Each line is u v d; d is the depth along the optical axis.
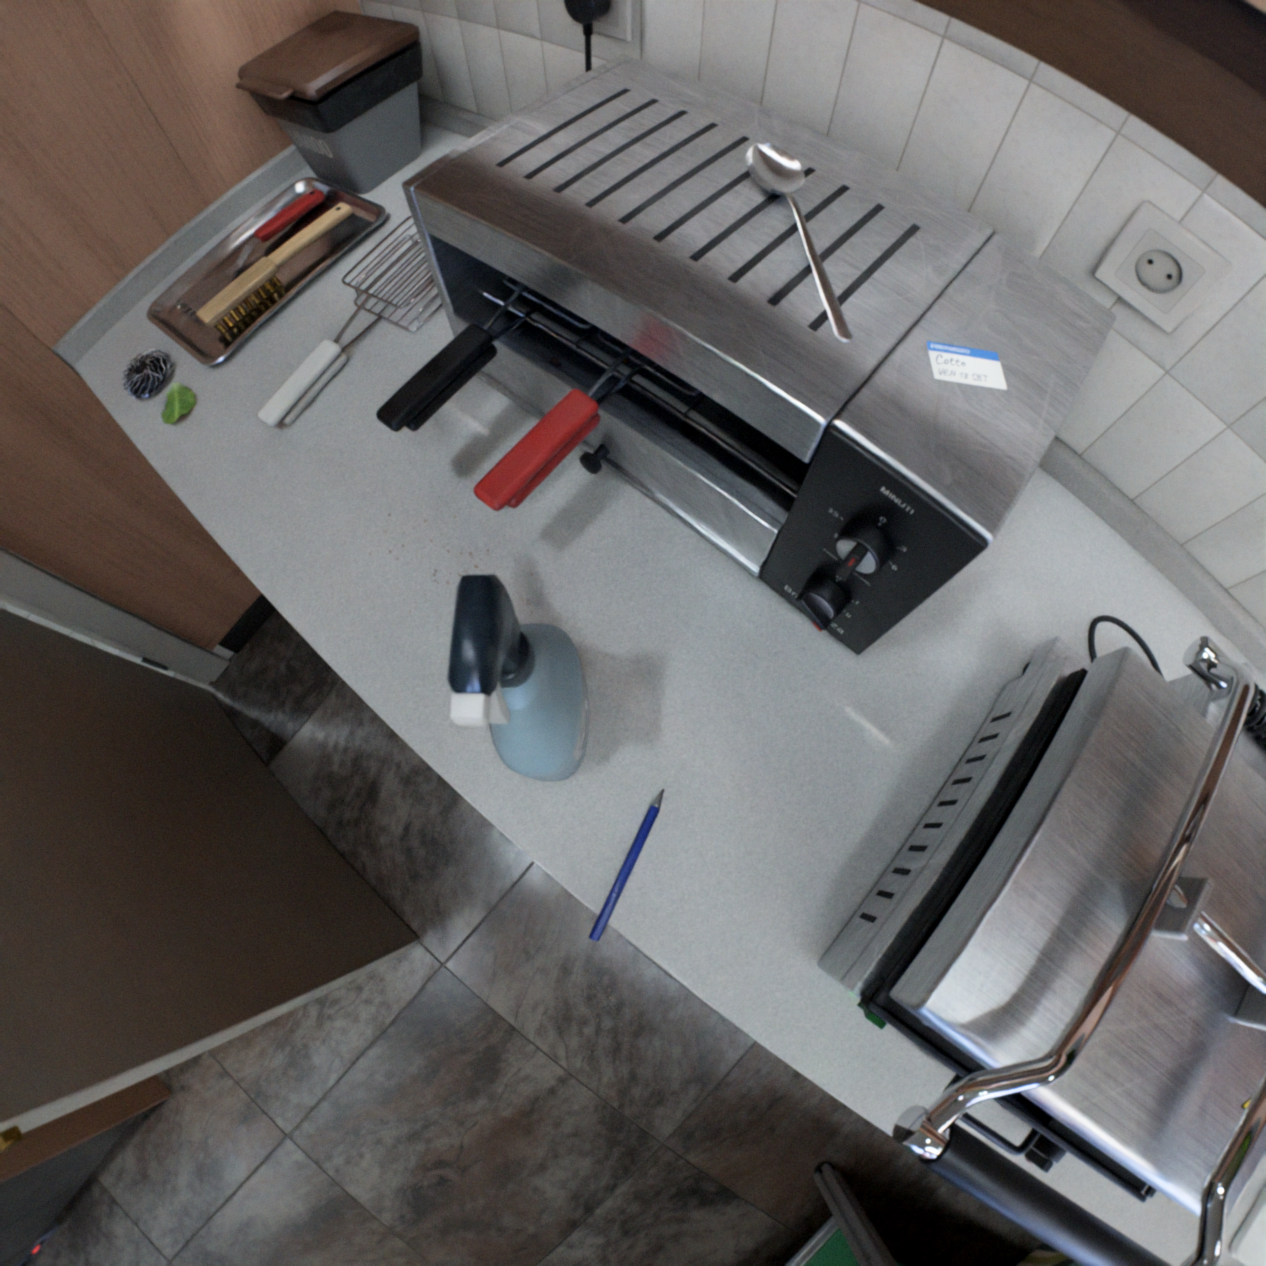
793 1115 1.155
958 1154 0.254
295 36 0.585
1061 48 0.169
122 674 1.049
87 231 0.589
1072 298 0.372
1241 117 0.142
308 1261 1.043
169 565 1.093
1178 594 0.575
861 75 0.411
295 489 0.614
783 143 0.413
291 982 0.763
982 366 0.351
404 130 0.702
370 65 0.575
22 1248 0.870
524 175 0.402
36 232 0.535
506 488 0.462
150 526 0.998
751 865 0.515
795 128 0.419
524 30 0.563
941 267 0.376
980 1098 0.260
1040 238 0.429
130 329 0.695
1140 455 0.514
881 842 0.518
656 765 0.538
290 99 0.577
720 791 0.532
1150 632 0.564
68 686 0.837
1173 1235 0.393
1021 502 0.603
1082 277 0.427
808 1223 1.081
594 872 0.515
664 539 0.592
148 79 0.515
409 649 0.567
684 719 0.548
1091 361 0.357
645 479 0.570
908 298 0.367
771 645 0.565
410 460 0.620
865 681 0.555
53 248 0.566
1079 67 0.171
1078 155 0.349
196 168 0.652
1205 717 0.373
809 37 0.406
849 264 0.374
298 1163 1.115
